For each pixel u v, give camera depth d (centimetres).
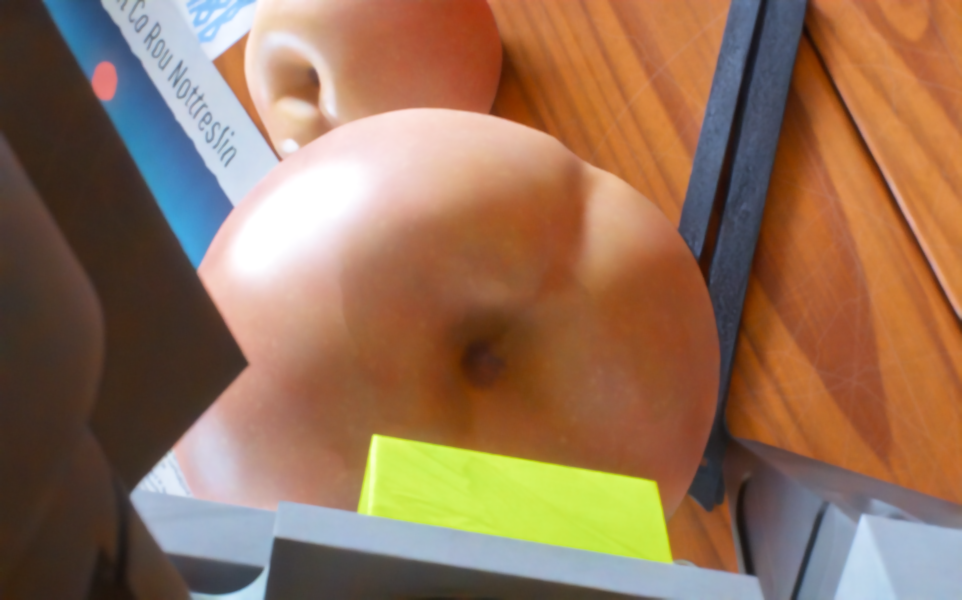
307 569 16.1
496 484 17.5
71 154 7.3
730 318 52.9
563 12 56.9
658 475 25.7
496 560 16.3
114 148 7.5
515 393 25.1
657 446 25.4
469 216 24.3
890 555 20.1
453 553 16.3
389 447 17.8
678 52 54.4
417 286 24.1
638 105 55.3
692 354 25.6
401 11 52.5
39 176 7.2
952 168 49.3
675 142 54.5
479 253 24.3
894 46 50.3
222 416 24.7
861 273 50.9
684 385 25.4
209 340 7.8
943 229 49.4
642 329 24.9
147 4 68.1
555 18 57.1
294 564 16.1
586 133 56.4
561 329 24.7
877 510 23.0
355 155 25.4
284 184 25.5
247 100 65.1
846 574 21.0
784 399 52.4
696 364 25.7
